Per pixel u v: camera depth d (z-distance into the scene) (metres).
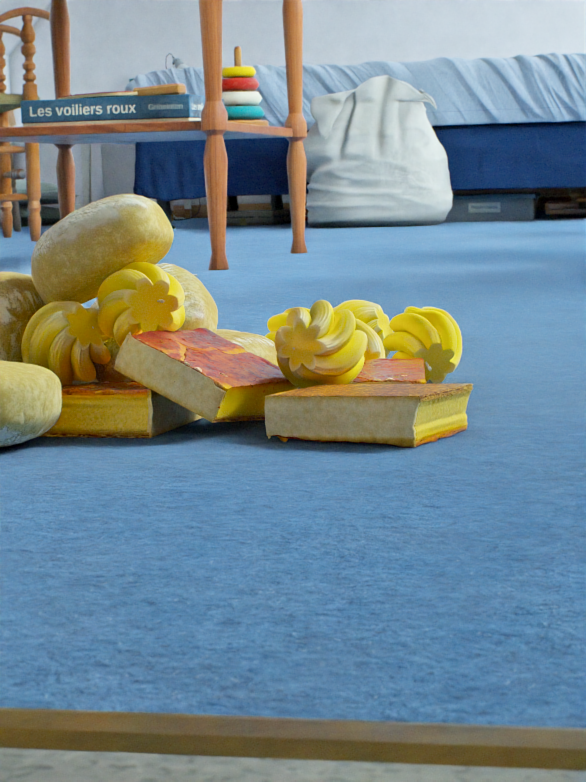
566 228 5.331
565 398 1.279
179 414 1.181
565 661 0.588
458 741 0.499
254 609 0.671
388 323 1.471
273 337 1.381
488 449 1.050
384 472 0.977
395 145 5.941
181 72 6.431
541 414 1.197
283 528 0.827
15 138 3.513
